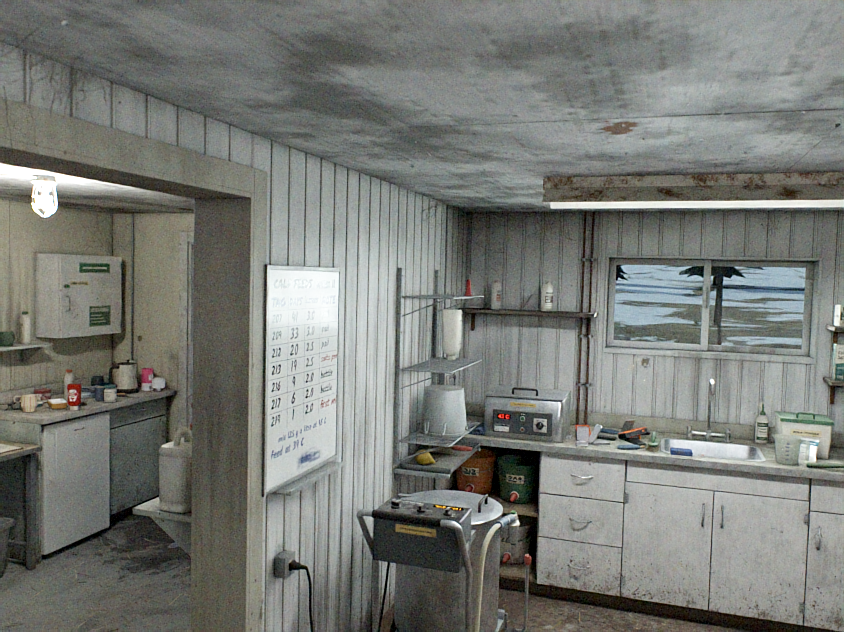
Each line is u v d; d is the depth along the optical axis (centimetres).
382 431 342.9
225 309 228.6
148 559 450.0
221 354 229.8
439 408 368.3
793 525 363.7
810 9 112.6
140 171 176.4
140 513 251.0
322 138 230.4
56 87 152.6
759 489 368.0
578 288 454.2
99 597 396.3
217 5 117.4
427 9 116.7
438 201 412.8
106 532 493.9
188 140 195.3
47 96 150.5
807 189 271.8
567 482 398.7
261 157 230.8
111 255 565.8
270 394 238.8
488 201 406.2
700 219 430.4
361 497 321.5
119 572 429.6
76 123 156.6
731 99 168.8
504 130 210.5
